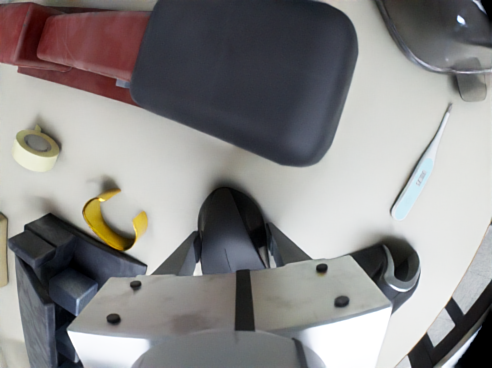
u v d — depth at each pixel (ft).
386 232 0.755
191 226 0.931
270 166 0.832
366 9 0.667
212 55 0.321
